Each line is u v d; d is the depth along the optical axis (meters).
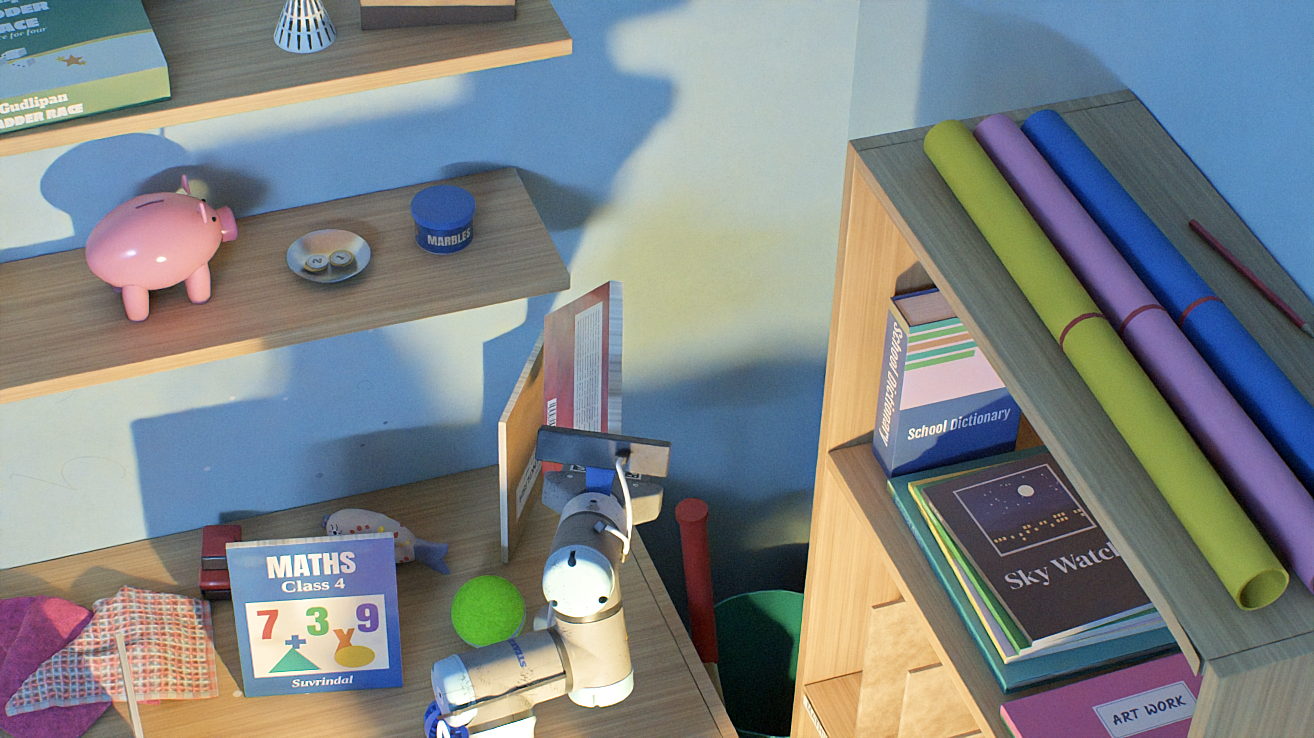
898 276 2.240
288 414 2.892
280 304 2.573
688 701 2.769
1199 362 1.865
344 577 2.646
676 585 3.318
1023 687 2.129
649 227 2.899
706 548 2.858
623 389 3.052
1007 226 1.990
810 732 2.631
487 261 2.637
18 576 2.882
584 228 2.866
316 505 2.990
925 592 2.216
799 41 2.798
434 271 2.621
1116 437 1.856
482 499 3.007
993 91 2.499
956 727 2.401
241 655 2.705
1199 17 2.071
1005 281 1.995
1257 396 1.848
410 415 2.959
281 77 2.362
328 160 2.680
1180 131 2.144
